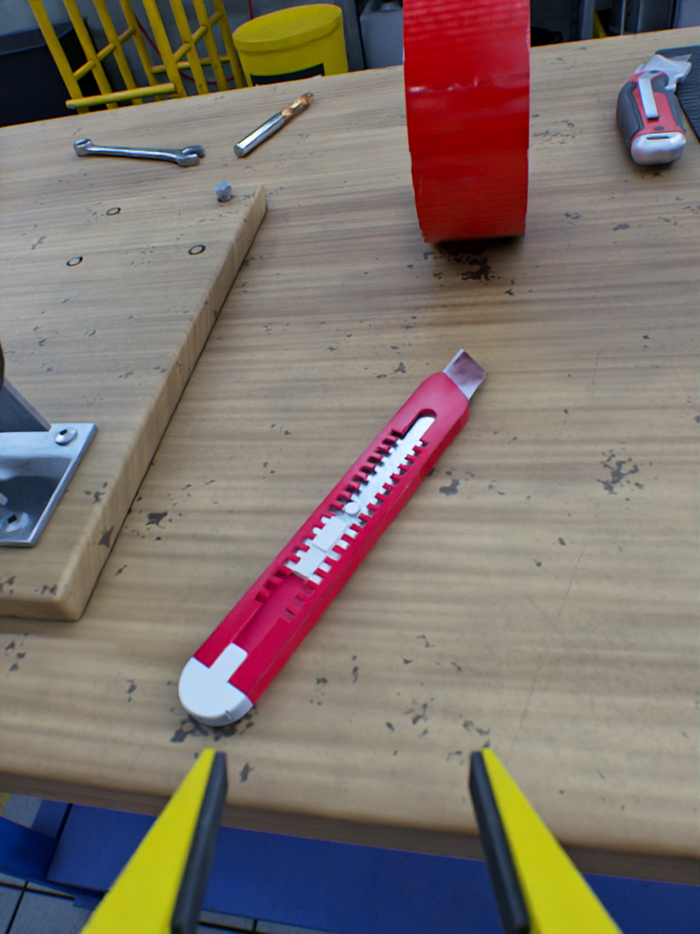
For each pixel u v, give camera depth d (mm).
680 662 180
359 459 244
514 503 227
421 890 733
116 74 3046
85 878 802
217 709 187
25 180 539
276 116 503
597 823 158
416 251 350
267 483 255
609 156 385
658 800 158
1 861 739
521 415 255
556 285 308
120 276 354
